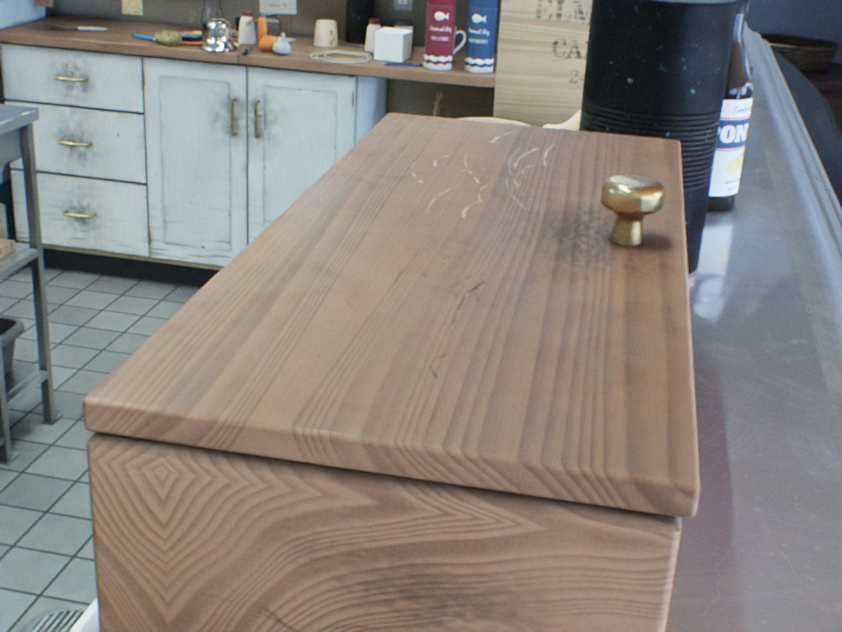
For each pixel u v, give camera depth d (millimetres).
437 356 365
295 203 508
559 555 314
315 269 432
